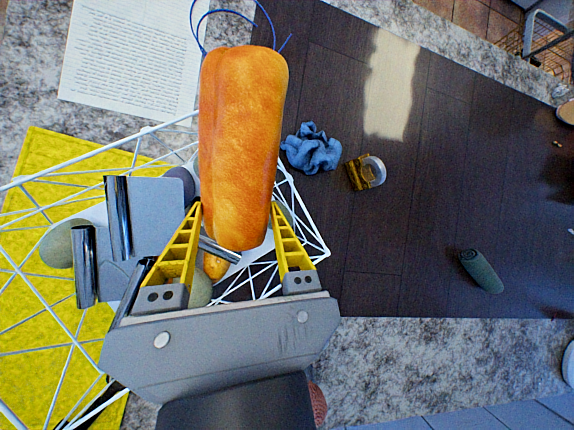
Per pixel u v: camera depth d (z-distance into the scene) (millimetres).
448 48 538
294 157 381
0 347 304
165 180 273
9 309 307
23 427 179
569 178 681
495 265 590
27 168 311
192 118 375
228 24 391
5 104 307
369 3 473
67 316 325
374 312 482
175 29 366
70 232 255
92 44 334
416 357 518
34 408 315
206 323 85
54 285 321
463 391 562
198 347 79
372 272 479
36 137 313
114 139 344
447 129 537
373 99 476
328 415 454
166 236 287
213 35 384
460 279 554
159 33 359
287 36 420
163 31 361
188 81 372
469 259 519
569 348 675
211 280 342
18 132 311
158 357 75
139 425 357
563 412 1726
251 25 402
